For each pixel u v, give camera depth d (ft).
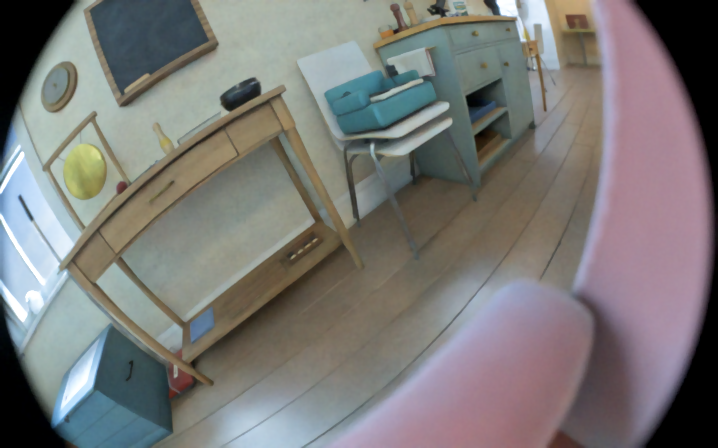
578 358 0.318
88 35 1.253
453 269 2.941
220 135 2.070
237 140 2.187
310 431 1.965
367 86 3.217
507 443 0.252
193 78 2.515
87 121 1.528
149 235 2.813
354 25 3.412
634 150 0.244
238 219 3.540
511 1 8.298
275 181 3.683
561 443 0.549
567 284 2.026
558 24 8.498
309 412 2.149
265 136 2.326
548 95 6.387
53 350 1.815
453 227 3.518
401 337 2.518
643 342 0.262
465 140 3.598
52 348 1.802
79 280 1.495
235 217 3.505
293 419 2.123
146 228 1.916
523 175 3.733
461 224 3.494
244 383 2.688
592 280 0.420
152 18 1.763
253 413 2.290
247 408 2.364
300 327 3.170
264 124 2.279
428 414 0.343
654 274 0.243
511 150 4.512
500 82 3.636
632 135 0.237
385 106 2.493
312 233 3.670
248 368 2.875
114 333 2.480
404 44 3.197
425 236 3.621
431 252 3.322
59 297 1.943
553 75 8.428
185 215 3.065
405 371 2.188
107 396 1.575
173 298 3.241
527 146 4.388
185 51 2.267
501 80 3.590
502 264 2.659
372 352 2.505
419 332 2.478
